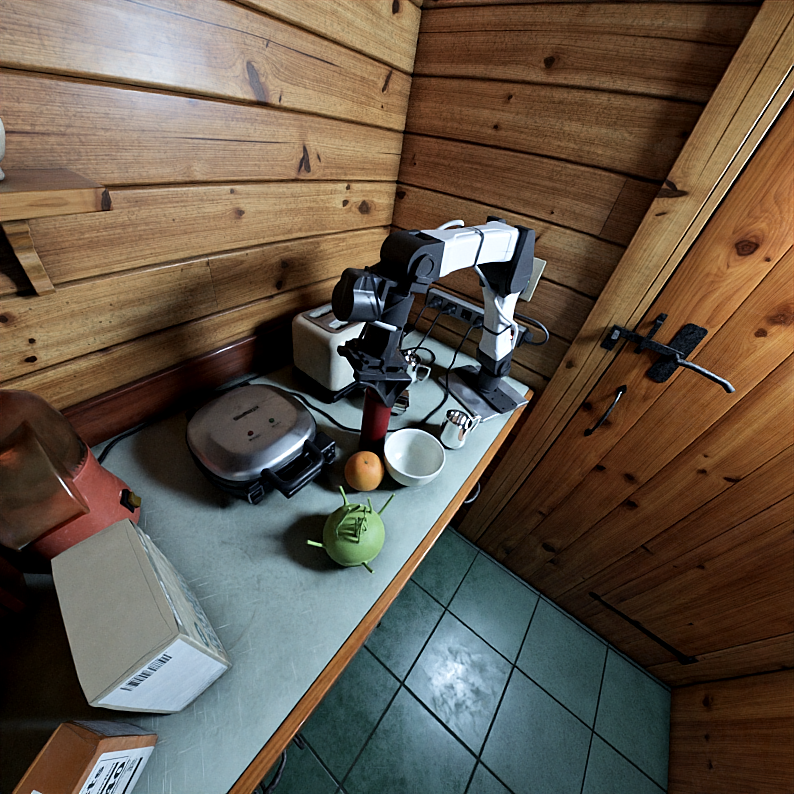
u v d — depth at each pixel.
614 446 0.839
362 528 0.466
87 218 0.428
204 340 0.688
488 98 0.678
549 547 1.158
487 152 0.733
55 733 0.224
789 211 0.465
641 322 0.677
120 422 0.601
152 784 0.285
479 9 0.608
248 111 0.521
